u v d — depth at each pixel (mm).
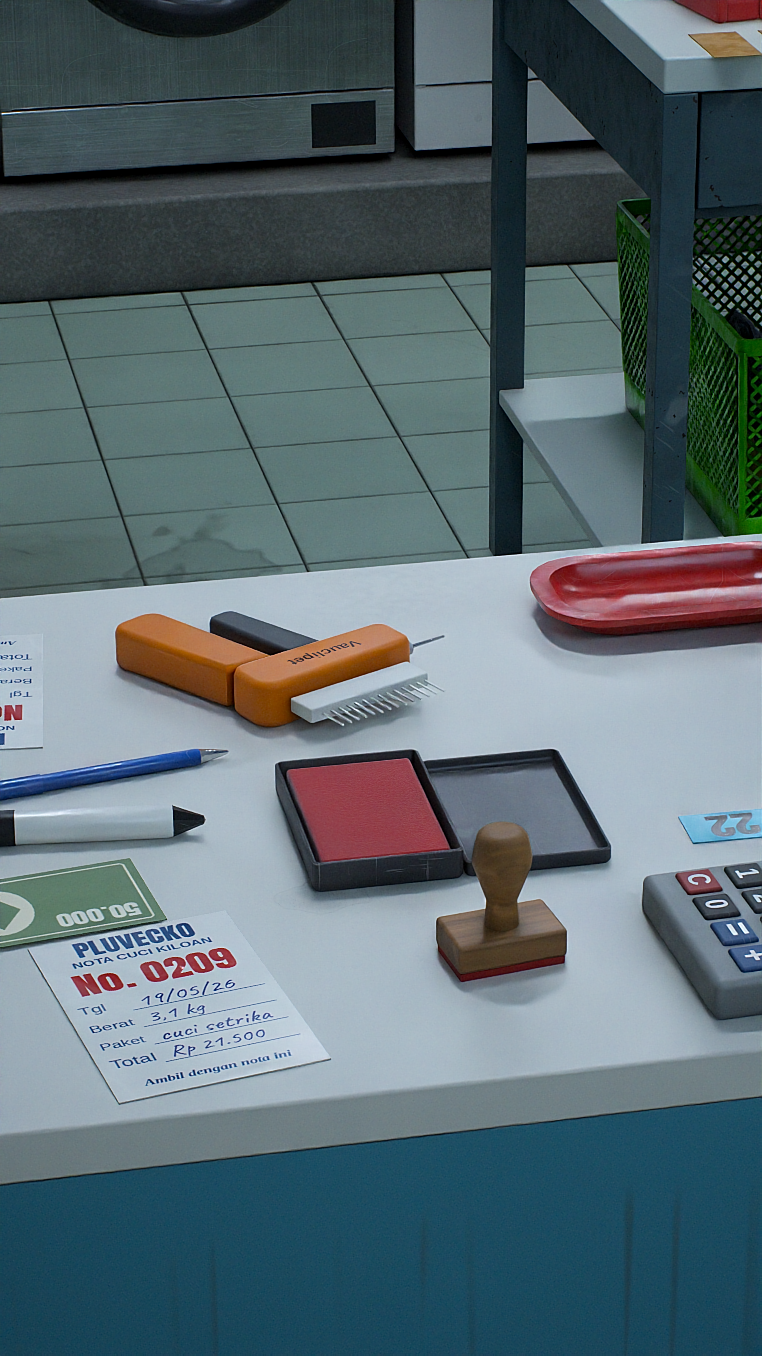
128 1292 1428
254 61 5022
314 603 1872
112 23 4955
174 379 4702
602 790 1662
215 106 5041
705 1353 1504
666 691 1765
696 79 3179
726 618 1830
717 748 1704
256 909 1555
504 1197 1446
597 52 3431
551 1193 1450
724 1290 1491
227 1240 1427
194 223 5004
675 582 1882
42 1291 1420
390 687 1735
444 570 1913
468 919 1508
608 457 3819
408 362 4759
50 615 1860
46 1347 1432
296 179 5055
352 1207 1433
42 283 4997
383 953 1517
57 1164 1395
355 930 1536
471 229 5094
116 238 4990
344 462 4410
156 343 4839
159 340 4851
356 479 4355
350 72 5058
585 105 3499
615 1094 1435
